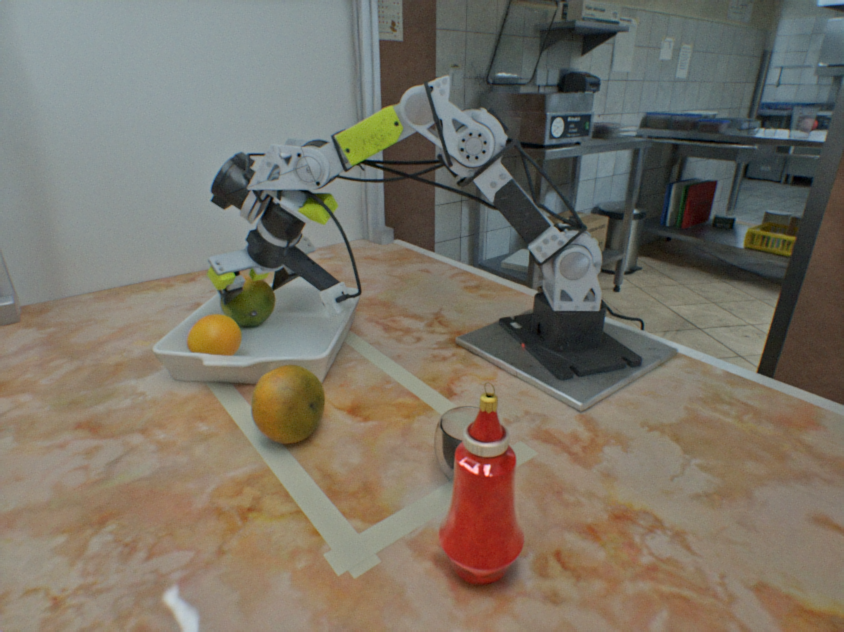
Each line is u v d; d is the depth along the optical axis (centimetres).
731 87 418.7
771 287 322.9
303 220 63.8
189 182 99.1
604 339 72.9
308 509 46.2
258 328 79.1
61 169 86.1
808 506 46.7
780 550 42.2
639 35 322.7
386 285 98.2
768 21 423.6
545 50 276.3
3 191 82.3
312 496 47.6
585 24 252.7
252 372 63.8
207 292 94.6
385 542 42.8
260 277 71.1
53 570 40.3
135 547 42.3
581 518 45.3
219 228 105.4
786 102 685.4
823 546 42.6
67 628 36.0
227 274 67.3
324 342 74.9
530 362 68.6
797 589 38.9
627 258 339.2
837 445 54.6
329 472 50.6
